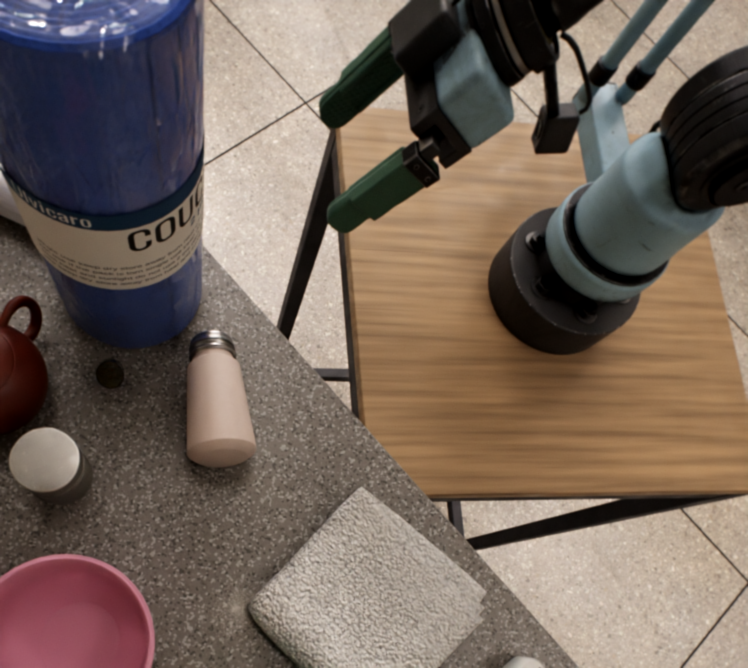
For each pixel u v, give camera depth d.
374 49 0.371
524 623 0.454
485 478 0.543
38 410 0.407
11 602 0.373
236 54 1.611
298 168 1.562
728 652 1.452
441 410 0.551
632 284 0.491
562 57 1.804
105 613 0.404
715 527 1.524
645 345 0.605
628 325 0.607
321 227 0.773
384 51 0.367
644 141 0.440
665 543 1.491
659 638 1.431
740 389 0.612
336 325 1.477
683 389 0.600
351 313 0.570
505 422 0.559
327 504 0.449
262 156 1.552
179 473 0.437
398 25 0.316
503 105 0.317
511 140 0.636
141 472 0.432
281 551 0.436
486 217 0.608
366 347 0.553
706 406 0.600
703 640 1.449
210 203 1.496
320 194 0.710
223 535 0.432
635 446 0.576
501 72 0.311
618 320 0.550
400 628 0.416
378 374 0.548
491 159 0.626
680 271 0.634
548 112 0.354
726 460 0.589
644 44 1.874
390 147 0.608
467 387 0.560
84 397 0.438
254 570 0.430
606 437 0.573
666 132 0.413
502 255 0.566
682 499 0.666
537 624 0.455
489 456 0.548
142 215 0.303
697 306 0.627
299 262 0.850
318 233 0.785
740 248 1.749
